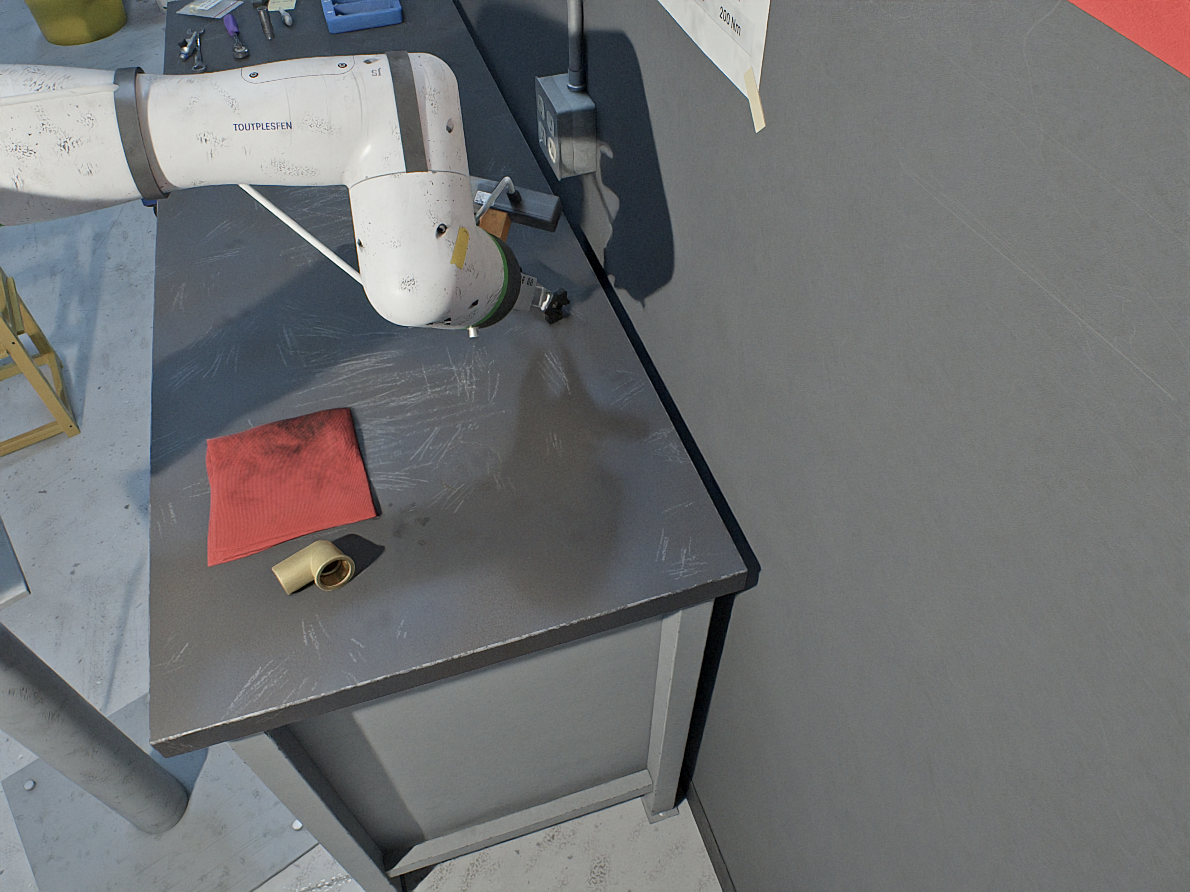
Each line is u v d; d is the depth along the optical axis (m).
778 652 0.946
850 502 0.694
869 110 0.534
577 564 0.919
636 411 1.062
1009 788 0.567
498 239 0.851
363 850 1.263
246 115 0.659
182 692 0.825
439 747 1.180
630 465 1.007
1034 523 0.481
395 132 0.684
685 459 1.012
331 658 0.849
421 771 1.222
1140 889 0.460
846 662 0.777
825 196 0.613
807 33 0.579
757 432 0.849
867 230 0.572
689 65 0.783
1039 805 0.538
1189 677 0.395
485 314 0.811
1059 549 0.465
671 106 0.850
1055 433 0.447
